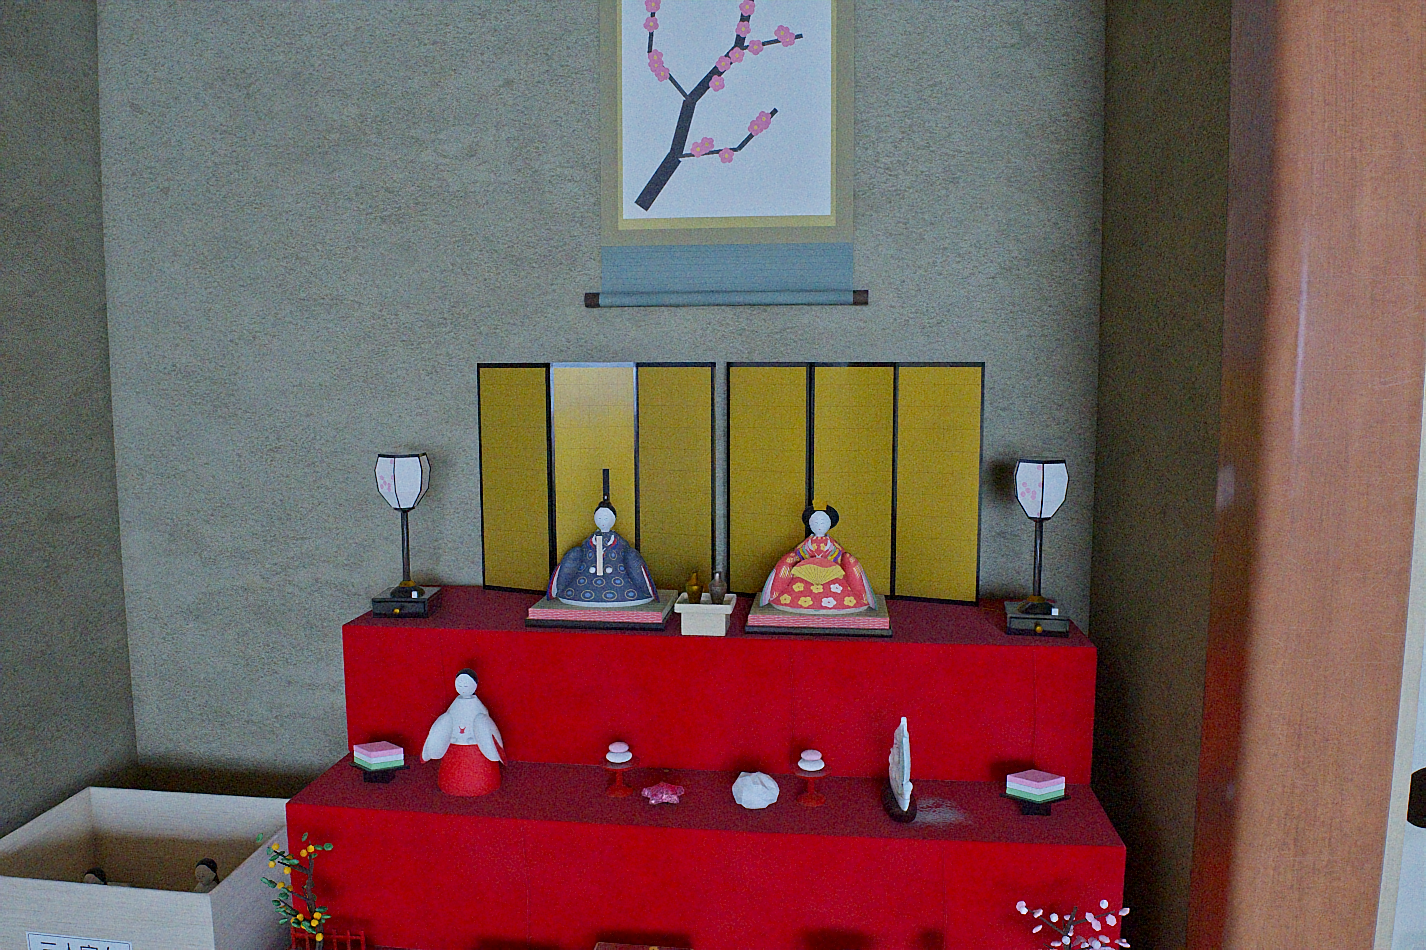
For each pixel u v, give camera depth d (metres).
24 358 1.544
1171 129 1.194
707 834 1.203
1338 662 0.898
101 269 1.713
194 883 1.581
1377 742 0.901
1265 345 0.898
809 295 1.561
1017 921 1.169
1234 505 0.963
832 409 1.527
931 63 1.525
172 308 1.714
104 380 1.727
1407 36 0.835
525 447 1.594
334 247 1.668
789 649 1.345
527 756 1.406
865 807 1.262
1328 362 0.872
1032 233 1.534
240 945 1.327
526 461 1.596
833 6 1.529
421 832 1.247
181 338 1.718
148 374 1.732
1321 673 0.901
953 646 1.320
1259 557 0.912
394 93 1.628
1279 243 0.878
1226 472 0.985
